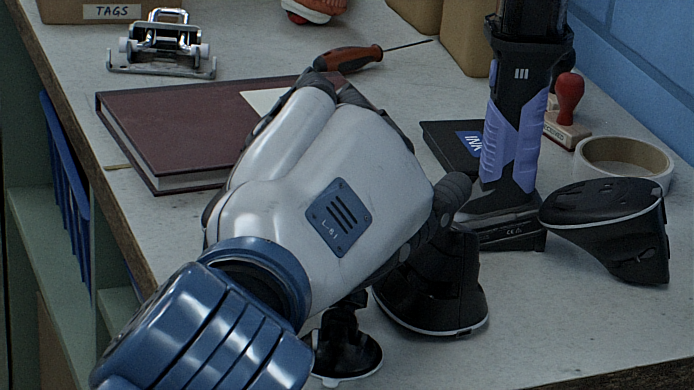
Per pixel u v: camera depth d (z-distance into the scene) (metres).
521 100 1.036
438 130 1.226
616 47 1.393
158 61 1.293
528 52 1.010
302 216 0.774
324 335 0.917
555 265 1.088
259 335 0.675
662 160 1.248
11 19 1.742
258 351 0.669
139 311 0.688
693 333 1.035
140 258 1.004
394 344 0.956
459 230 0.941
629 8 1.360
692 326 1.043
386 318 0.982
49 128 1.762
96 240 1.331
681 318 1.050
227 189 0.778
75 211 1.624
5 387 1.995
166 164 1.081
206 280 0.673
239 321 0.671
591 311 1.037
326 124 0.821
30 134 1.824
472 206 1.074
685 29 1.281
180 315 0.652
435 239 0.951
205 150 1.112
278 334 0.687
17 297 1.925
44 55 1.269
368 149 0.827
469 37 1.367
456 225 0.947
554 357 0.975
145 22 1.291
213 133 1.140
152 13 1.313
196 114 1.165
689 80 1.285
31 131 1.823
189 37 1.309
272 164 0.784
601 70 1.422
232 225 0.753
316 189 0.791
